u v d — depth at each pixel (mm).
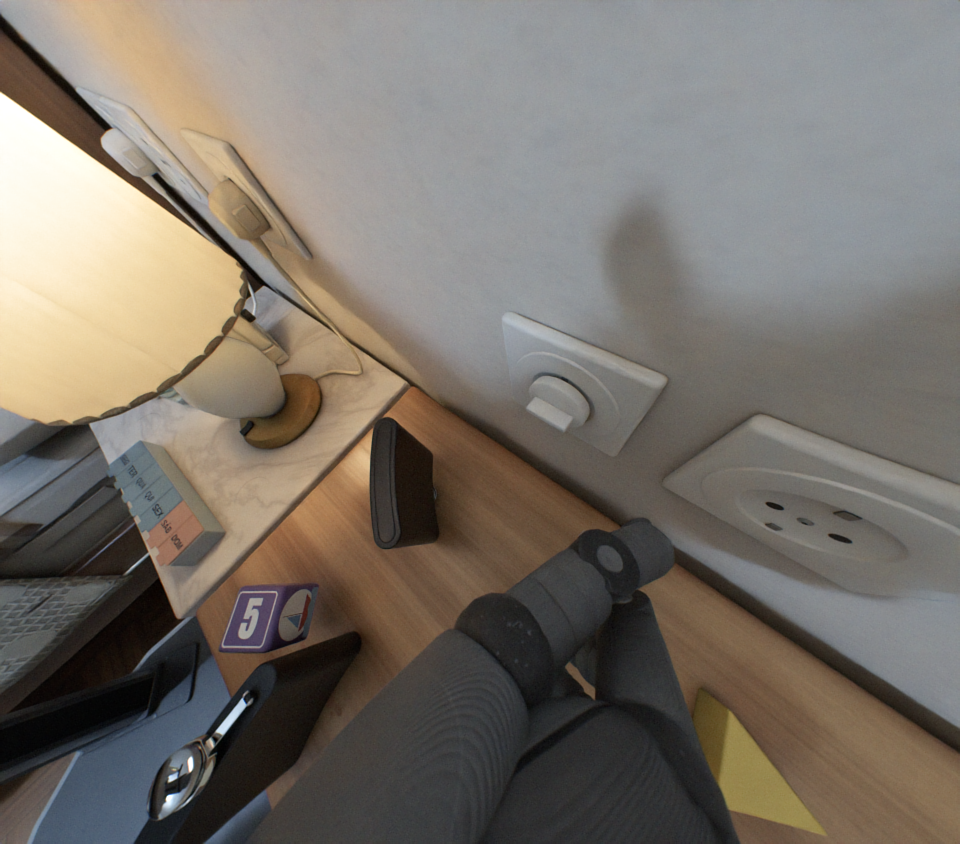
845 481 95
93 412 231
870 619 159
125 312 211
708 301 86
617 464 204
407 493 218
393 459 206
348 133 130
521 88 77
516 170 93
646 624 75
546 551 259
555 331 135
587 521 263
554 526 266
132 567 723
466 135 96
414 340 284
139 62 218
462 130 95
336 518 316
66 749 534
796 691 197
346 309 362
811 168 59
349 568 290
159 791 154
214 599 306
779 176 62
